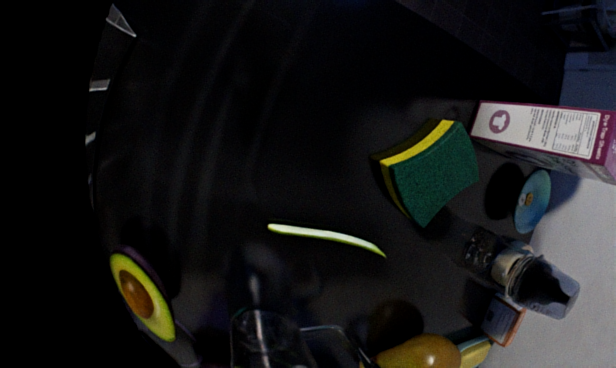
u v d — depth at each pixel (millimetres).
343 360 213
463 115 272
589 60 2103
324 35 168
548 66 2082
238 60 132
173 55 98
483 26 1505
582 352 312
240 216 145
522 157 288
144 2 67
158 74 92
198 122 119
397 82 215
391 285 244
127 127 77
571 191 419
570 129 196
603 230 359
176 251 108
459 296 324
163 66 94
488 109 270
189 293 111
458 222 294
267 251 160
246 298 147
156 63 89
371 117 205
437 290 292
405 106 224
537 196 383
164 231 102
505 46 1669
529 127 226
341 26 175
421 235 260
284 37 150
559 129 203
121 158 73
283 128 161
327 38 170
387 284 240
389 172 202
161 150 101
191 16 101
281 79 154
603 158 169
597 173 208
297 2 149
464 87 267
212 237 130
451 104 259
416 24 217
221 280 133
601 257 349
